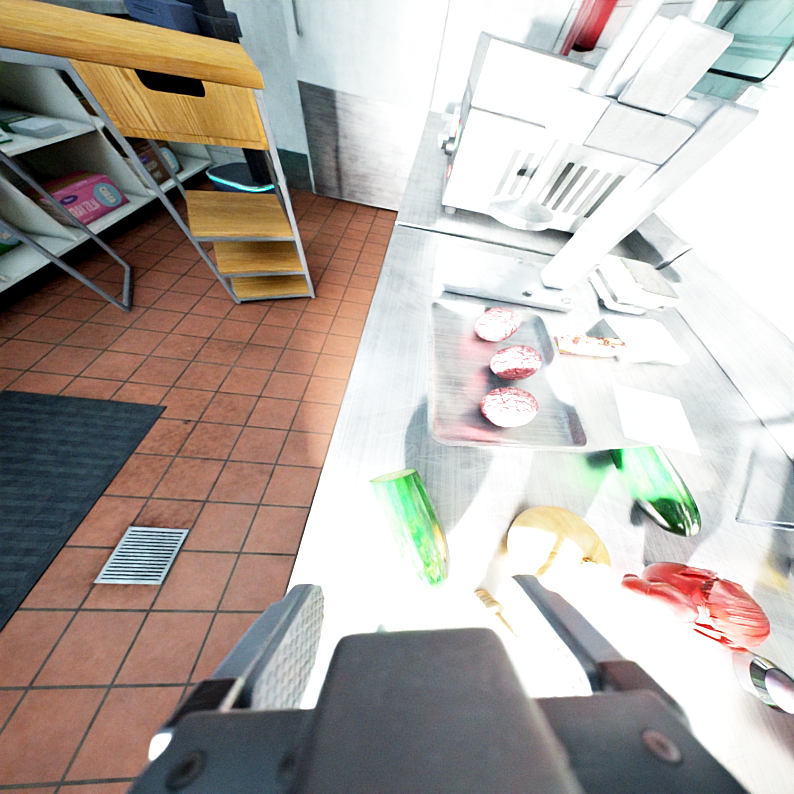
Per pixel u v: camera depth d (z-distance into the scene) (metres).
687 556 0.253
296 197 2.220
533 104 0.408
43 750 0.595
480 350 0.357
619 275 0.452
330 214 2.161
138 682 0.671
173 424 1.034
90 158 1.468
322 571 0.198
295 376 1.251
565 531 0.194
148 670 0.684
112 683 0.663
